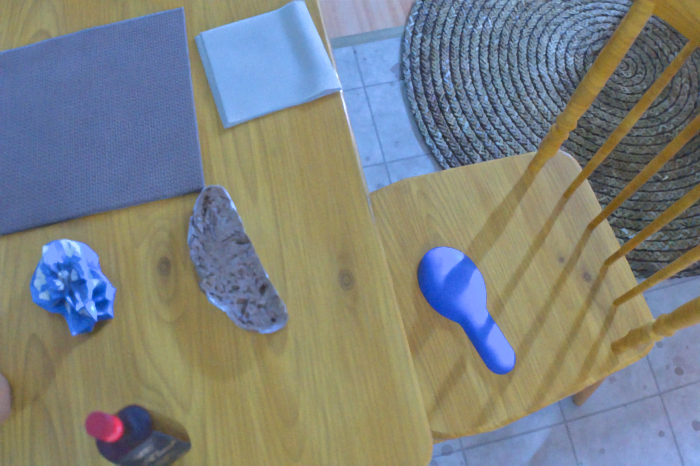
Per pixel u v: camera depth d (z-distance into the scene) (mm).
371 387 638
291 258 694
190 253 682
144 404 632
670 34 1724
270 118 764
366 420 625
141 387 639
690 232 1486
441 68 1681
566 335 948
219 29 814
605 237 1009
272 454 613
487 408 908
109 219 715
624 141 1586
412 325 959
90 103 776
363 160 1583
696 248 787
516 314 962
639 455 1293
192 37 817
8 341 659
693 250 792
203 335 661
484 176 1055
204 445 616
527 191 1044
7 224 711
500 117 1618
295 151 746
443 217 1027
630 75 1667
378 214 1031
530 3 1781
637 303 965
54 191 729
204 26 824
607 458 1293
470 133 1599
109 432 457
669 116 1616
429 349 944
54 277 645
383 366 646
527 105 1631
